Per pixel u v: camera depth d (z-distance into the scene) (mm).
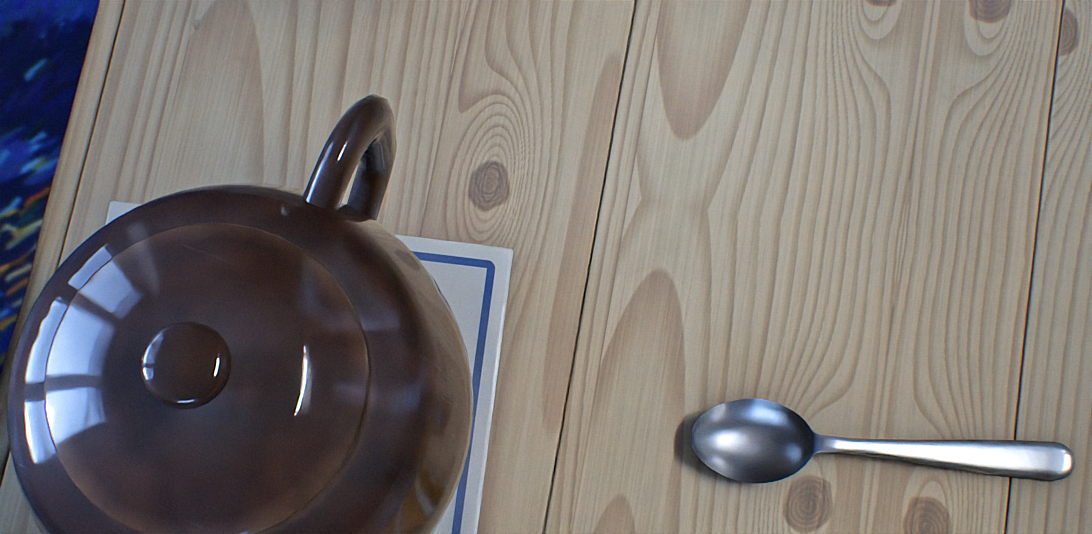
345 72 566
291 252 418
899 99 562
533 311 545
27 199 554
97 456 402
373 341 424
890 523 528
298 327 406
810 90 563
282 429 400
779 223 552
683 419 536
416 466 427
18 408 426
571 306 546
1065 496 529
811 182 555
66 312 416
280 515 403
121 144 560
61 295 430
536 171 557
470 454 524
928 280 547
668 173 557
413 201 555
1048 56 566
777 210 553
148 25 571
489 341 533
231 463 397
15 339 544
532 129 561
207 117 563
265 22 571
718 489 531
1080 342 541
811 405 537
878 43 567
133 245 420
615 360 541
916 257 549
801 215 553
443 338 447
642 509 529
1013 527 527
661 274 548
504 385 539
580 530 528
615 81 565
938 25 569
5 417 538
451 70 566
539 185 556
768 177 556
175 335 385
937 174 556
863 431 535
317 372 405
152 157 559
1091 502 529
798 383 539
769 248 550
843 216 552
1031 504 529
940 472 532
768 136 559
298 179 557
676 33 569
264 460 399
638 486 531
